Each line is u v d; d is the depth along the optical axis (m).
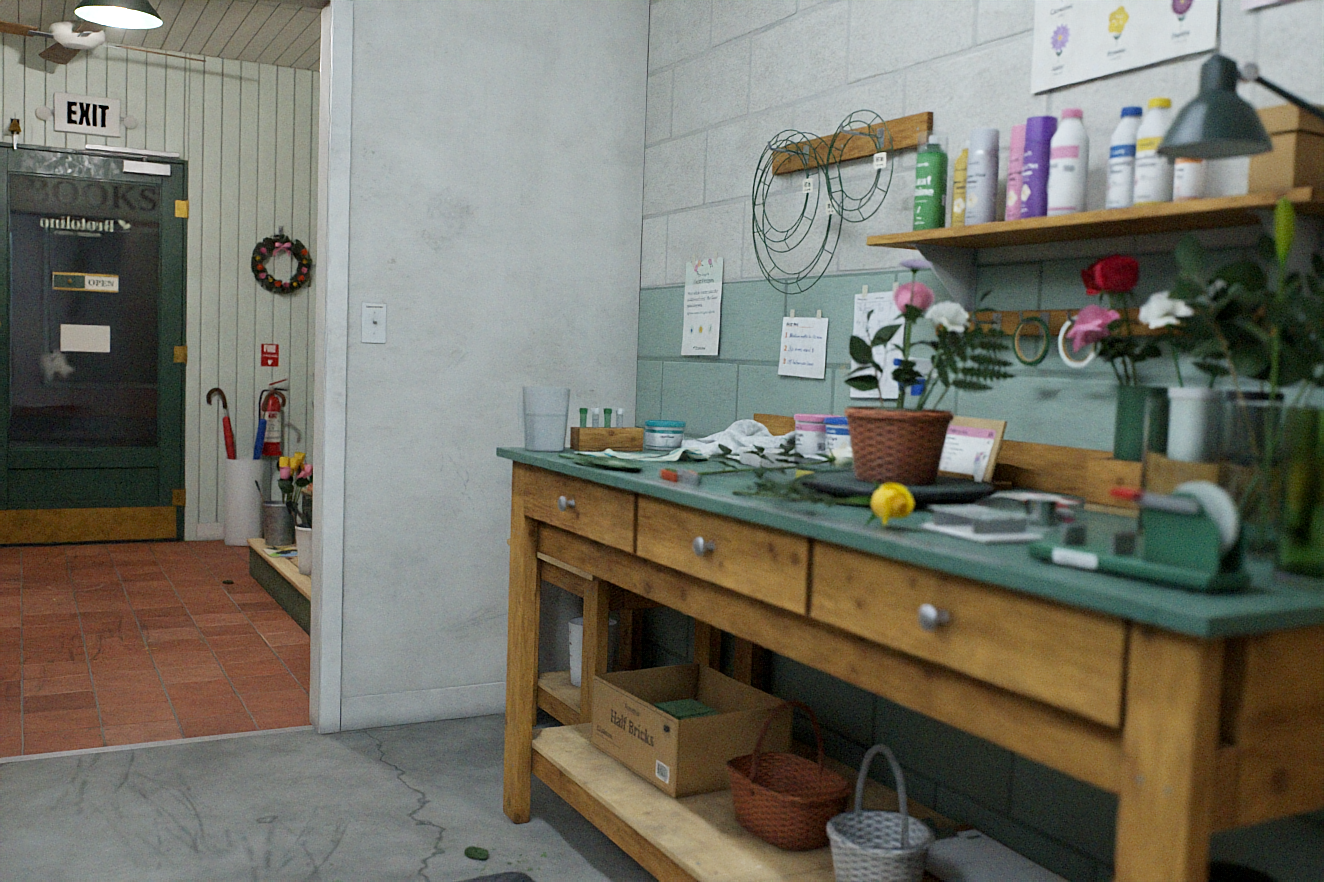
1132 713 1.295
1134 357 2.058
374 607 3.589
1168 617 1.219
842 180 2.958
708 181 3.529
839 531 1.709
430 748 3.440
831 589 1.769
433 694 3.683
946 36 2.624
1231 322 1.636
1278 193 1.709
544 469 2.734
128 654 4.337
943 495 1.942
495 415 3.721
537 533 2.876
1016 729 1.499
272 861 2.648
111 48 6.448
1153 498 1.345
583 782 2.649
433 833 2.836
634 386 3.937
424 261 3.579
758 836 2.368
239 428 6.908
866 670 1.765
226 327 6.833
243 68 6.768
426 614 3.666
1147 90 2.154
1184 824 1.236
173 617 4.940
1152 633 1.272
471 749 3.445
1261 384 1.798
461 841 2.796
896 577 1.638
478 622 3.746
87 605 5.100
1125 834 1.303
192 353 6.759
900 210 2.761
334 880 2.566
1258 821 1.287
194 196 6.700
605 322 3.871
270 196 6.890
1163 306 1.868
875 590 1.679
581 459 2.625
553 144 3.741
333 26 3.389
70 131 6.348
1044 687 1.401
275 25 5.989
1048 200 2.136
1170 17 2.100
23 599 5.167
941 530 1.690
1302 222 1.831
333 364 3.462
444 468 3.657
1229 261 2.008
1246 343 1.781
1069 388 2.316
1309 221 1.839
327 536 3.492
